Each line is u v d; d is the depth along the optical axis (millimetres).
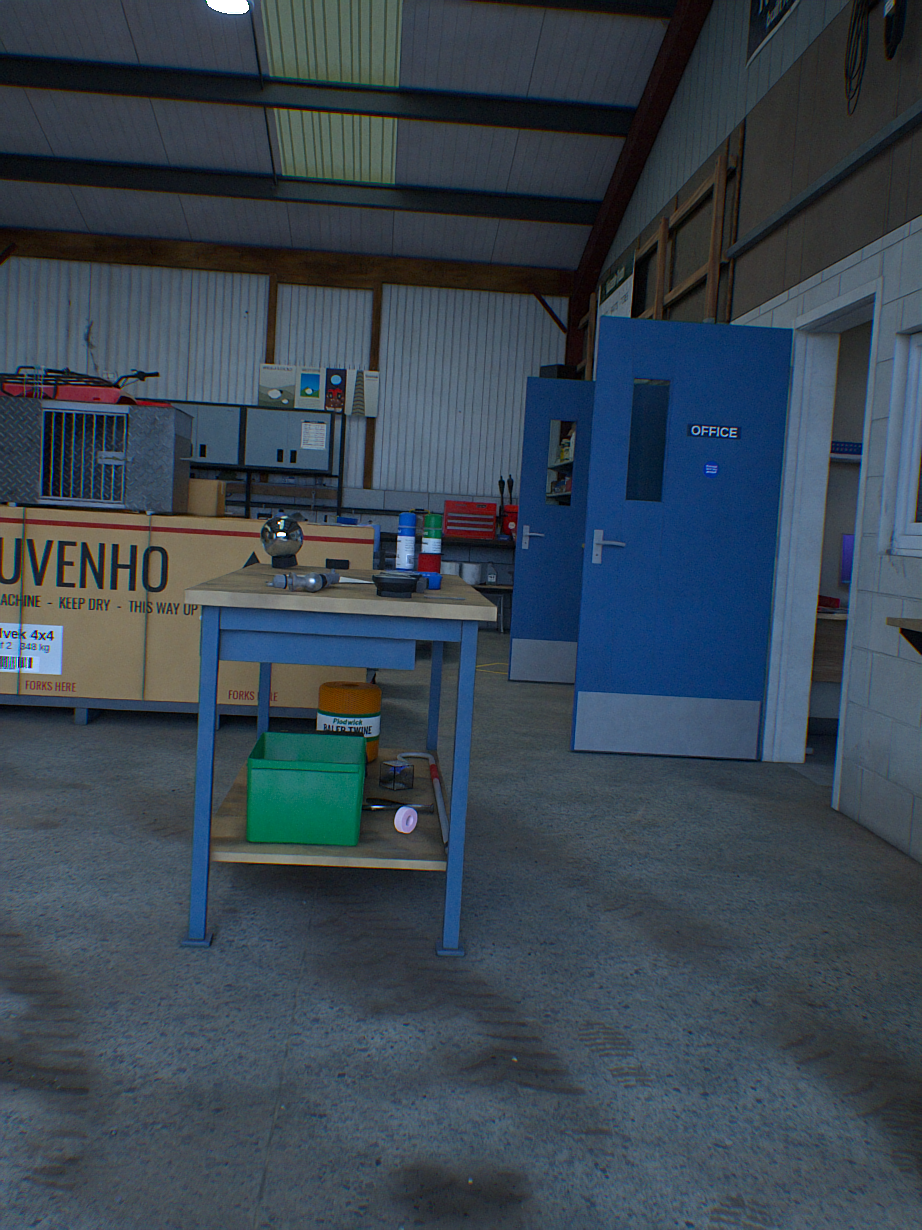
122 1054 2326
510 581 12169
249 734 5699
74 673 5665
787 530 5737
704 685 5746
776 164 6111
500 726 6356
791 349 5719
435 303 12099
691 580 5704
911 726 4230
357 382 12029
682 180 8137
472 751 5616
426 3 8325
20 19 8678
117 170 10554
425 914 3259
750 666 5749
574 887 3586
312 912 3219
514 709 6971
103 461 5668
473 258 11978
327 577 3167
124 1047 2356
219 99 9253
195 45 8883
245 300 11980
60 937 2923
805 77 5742
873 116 4877
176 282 11924
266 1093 2205
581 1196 1929
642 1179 1991
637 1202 1921
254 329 12008
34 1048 2328
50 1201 1826
